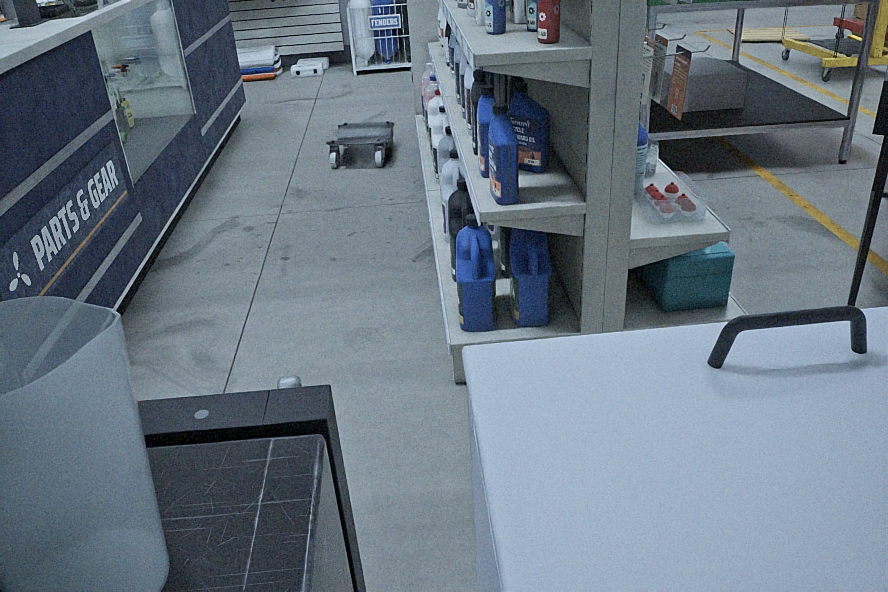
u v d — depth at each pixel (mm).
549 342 594
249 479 496
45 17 2306
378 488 1702
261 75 5533
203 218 3204
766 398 516
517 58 1604
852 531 406
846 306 539
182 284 2662
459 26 1926
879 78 4739
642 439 486
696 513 427
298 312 2438
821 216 2880
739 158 3506
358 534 1582
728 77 3381
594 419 507
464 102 2457
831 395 514
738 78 3387
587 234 1834
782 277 2467
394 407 1966
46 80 1958
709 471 456
